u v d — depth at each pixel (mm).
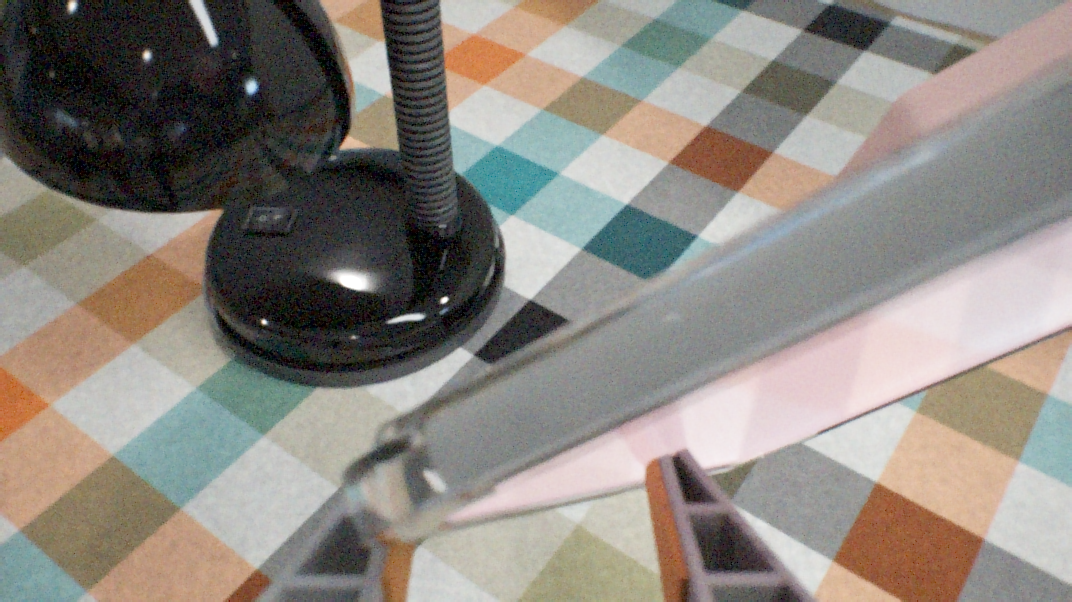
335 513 116
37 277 582
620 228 612
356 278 524
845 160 661
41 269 587
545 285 576
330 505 469
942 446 493
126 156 381
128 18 365
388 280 523
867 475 480
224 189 400
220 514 466
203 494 474
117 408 511
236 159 396
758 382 96
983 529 459
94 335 548
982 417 506
